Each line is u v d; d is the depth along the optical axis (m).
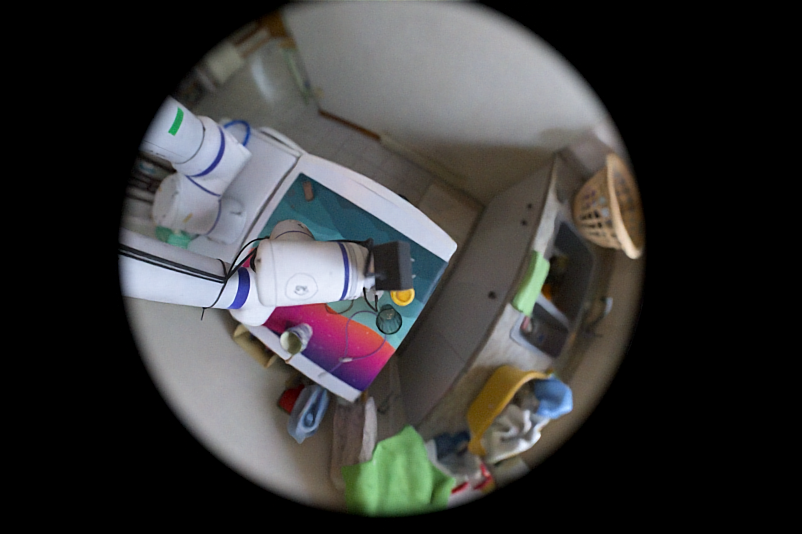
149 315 0.316
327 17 0.577
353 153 1.623
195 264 0.182
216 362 0.416
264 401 0.420
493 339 0.585
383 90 1.030
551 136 0.638
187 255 0.175
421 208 1.564
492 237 1.070
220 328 0.558
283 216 0.569
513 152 0.904
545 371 0.567
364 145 1.633
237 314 0.283
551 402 0.327
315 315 0.540
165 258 0.139
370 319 0.541
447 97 0.844
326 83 1.178
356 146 1.631
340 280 0.239
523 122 0.691
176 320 0.407
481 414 0.461
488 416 0.426
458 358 0.708
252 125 1.669
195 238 0.566
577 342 0.578
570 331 0.583
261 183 0.588
